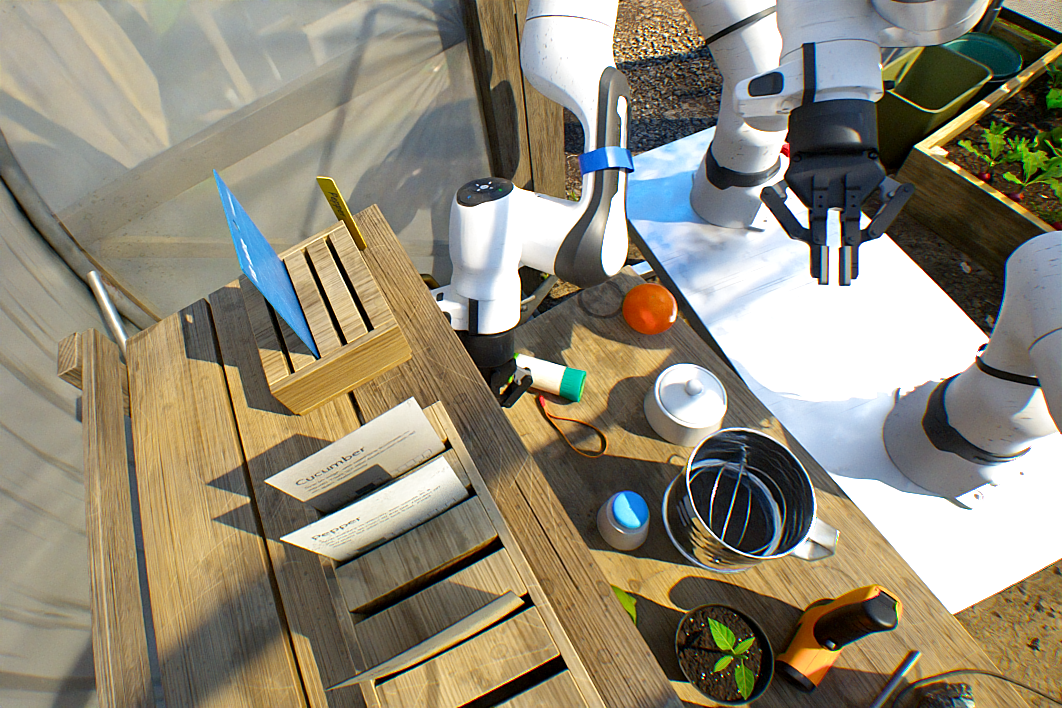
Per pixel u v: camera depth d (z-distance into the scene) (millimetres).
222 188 356
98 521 348
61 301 982
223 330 491
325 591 329
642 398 721
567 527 309
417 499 259
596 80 588
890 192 441
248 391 441
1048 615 829
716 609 500
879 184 450
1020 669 801
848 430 722
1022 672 796
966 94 1310
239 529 372
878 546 531
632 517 551
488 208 592
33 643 449
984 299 1229
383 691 246
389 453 286
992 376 513
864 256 862
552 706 222
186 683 318
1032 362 457
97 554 333
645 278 1493
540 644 239
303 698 300
